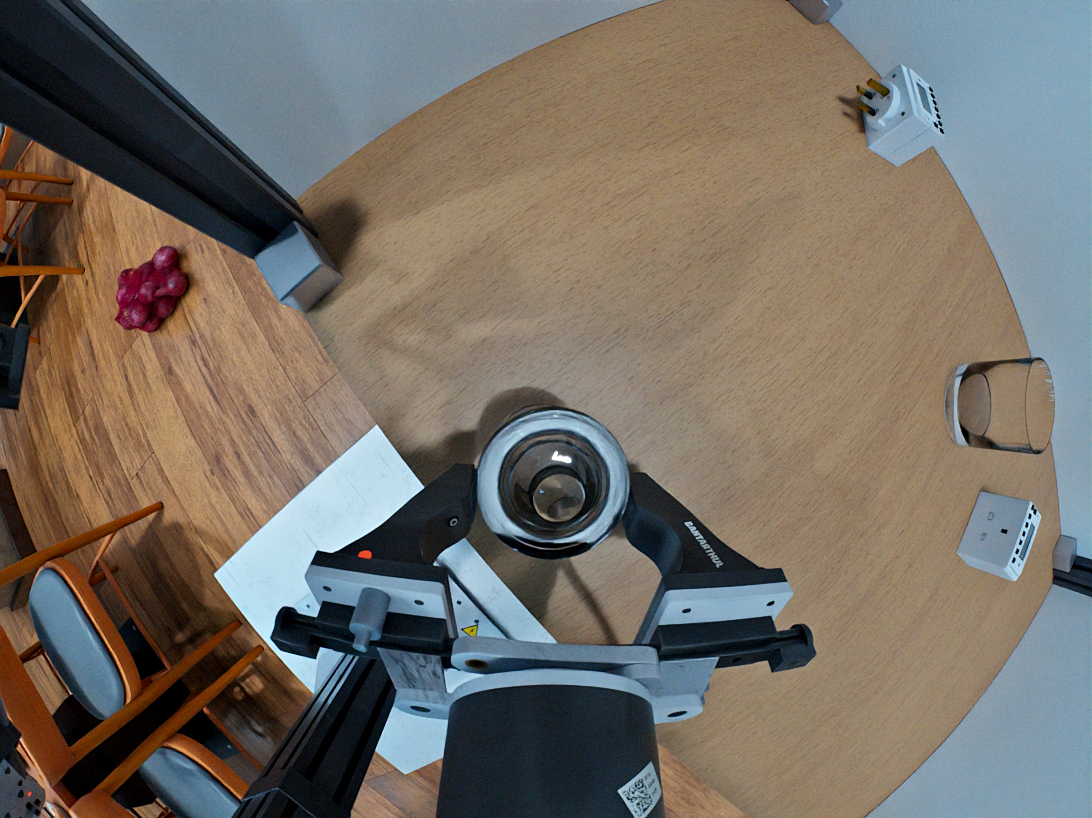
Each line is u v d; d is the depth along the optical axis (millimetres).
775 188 270
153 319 896
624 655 98
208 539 961
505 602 527
